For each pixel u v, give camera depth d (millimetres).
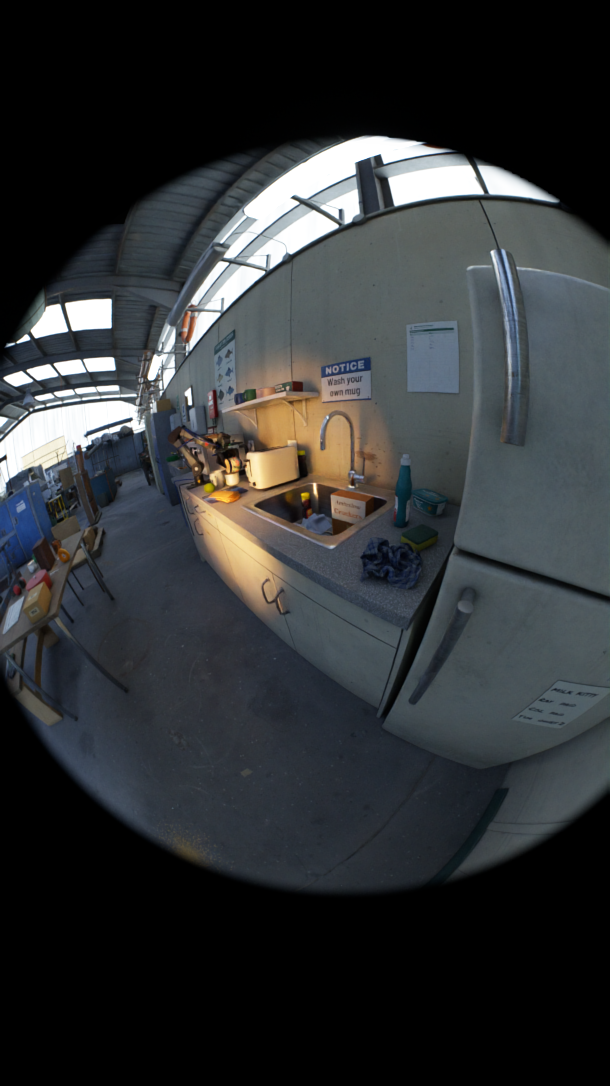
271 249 939
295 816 311
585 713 143
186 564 1906
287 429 1305
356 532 662
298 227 718
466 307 495
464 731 385
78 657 613
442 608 309
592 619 152
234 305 1178
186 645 1096
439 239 359
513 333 99
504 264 66
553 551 181
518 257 242
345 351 869
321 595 611
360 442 1023
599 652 141
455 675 338
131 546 2142
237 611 1436
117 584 1471
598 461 121
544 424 151
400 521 673
